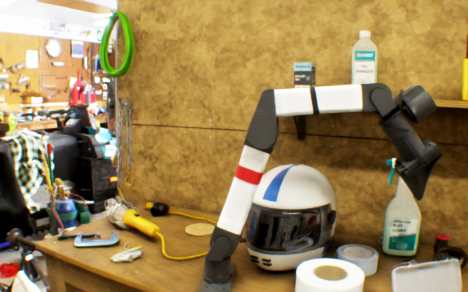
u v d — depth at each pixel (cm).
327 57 114.2
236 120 131.1
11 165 271.3
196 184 141.9
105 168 339.4
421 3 99.2
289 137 123.1
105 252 100.5
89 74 711.5
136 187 155.9
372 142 111.2
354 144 113.8
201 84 135.7
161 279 86.7
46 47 606.3
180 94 140.3
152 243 108.7
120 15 141.5
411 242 97.0
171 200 148.2
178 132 142.7
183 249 105.2
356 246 96.5
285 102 75.5
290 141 123.1
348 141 114.5
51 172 264.7
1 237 255.7
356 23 108.8
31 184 288.3
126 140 155.3
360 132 112.5
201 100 136.5
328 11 112.1
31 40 581.9
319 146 118.9
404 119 72.7
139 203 156.3
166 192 148.9
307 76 107.1
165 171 147.8
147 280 85.8
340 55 112.3
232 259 99.3
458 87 97.7
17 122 514.5
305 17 115.6
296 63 108.2
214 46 131.4
